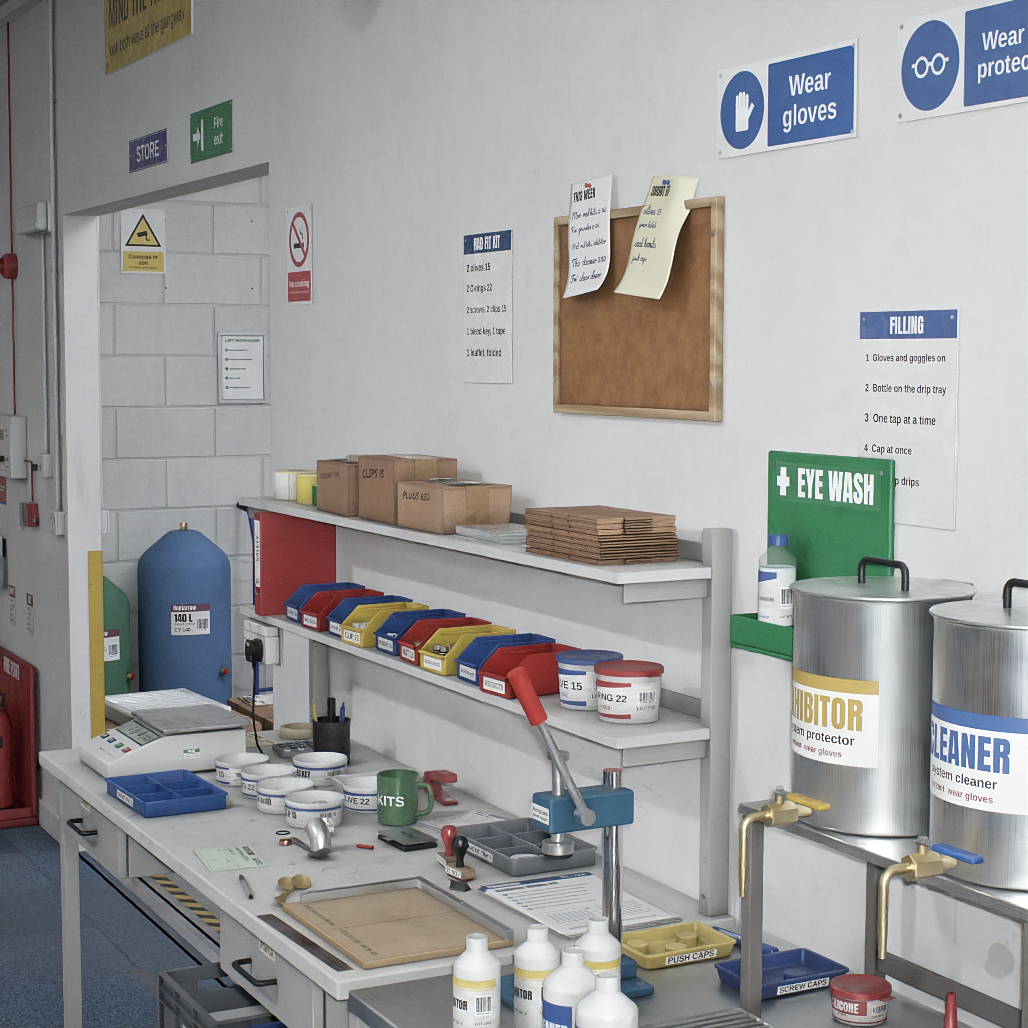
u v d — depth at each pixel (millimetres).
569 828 2655
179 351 8364
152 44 5675
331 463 4023
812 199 2826
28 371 7248
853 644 2379
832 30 2768
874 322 2700
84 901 6272
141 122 5830
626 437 3328
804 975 2718
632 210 3248
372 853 3456
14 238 7378
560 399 3510
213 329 8433
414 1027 2559
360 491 3905
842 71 2743
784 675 2933
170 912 6153
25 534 7388
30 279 7169
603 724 3072
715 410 3049
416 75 4046
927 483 2610
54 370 6809
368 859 3415
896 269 2659
